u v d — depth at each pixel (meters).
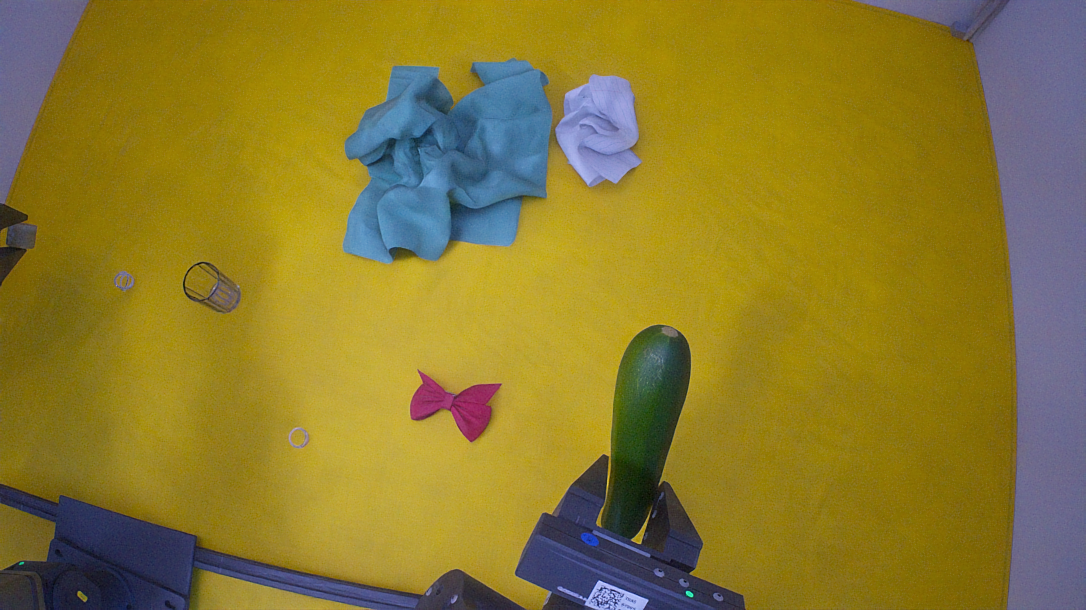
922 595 0.604
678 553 0.403
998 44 0.729
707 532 0.634
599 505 0.413
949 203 0.727
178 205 0.741
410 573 0.628
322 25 0.806
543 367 0.683
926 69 0.781
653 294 0.702
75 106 0.788
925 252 0.710
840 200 0.729
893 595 0.607
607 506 0.500
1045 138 0.634
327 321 0.699
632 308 0.698
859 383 0.671
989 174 0.738
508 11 0.804
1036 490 0.591
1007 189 0.717
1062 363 0.582
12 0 0.691
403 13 0.807
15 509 0.641
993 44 0.742
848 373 0.674
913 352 0.678
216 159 0.756
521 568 0.326
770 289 0.701
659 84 0.772
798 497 0.641
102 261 0.724
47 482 0.651
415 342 0.692
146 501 0.647
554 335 0.692
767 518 0.636
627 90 0.737
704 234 0.719
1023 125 0.680
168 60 0.801
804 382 0.673
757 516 0.637
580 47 0.787
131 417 0.672
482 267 0.713
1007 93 0.714
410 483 0.653
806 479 0.645
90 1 0.842
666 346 0.434
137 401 0.677
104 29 0.824
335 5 0.814
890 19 0.804
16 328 0.703
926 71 0.780
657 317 0.695
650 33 0.793
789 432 0.659
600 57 0.783
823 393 0.669
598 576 0.319
